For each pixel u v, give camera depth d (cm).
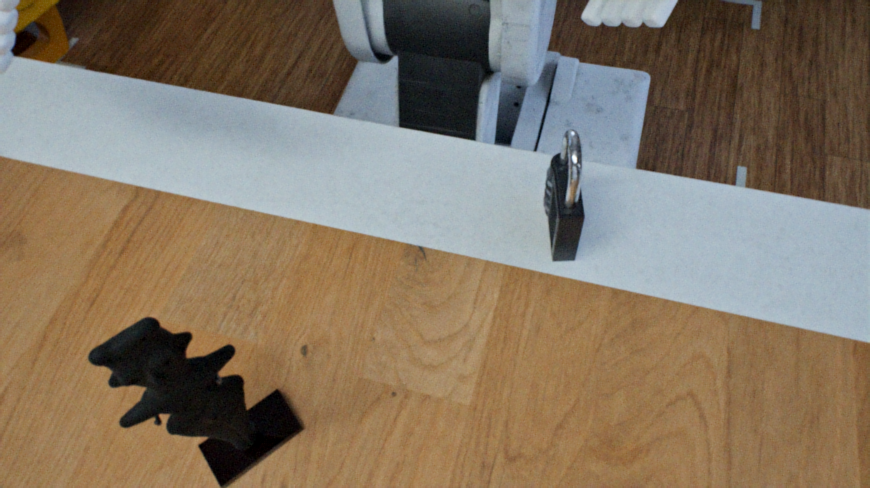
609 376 41.2
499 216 48.4
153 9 182.3
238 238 48.5
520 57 65.1
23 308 46.4
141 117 55.8
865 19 163.8
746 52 160.3
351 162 52.0
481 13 64.6
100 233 49.4
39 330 45.4
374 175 51.1
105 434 41.2
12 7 30.3
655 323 43.0
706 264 45.2
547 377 41.4
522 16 61.0
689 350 41.9
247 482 39.1
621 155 98.9
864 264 44.5
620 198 48.6
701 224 47.0
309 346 43.5
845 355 41.1
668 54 161.5
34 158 54.1
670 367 41.3
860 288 43.6
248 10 179.7
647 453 38.6
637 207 48.1
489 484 38.2
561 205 41.2
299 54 169.4
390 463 39.2
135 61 171.4
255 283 46.3
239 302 45.6
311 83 163.6
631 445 38.9
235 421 35.6
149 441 40.8
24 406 42.5
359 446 39.8
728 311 43.3
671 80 156.9
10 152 54.6
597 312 43.6
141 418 29.8
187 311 45.5
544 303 44.2
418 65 71.4
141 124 55.4
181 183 51.8
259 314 45.0
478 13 64.7
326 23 175.2
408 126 76.6
